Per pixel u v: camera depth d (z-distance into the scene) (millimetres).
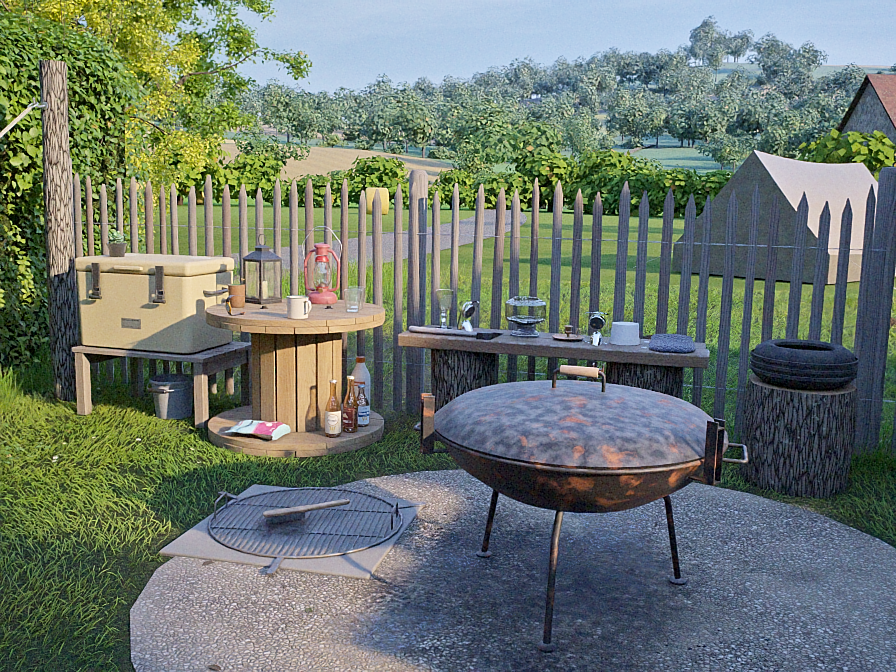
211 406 4064
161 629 1962
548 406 1991
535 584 2242
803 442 2932
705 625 2038
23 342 4568
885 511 2841
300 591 2172
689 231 3497
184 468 3123
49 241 3979
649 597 2179
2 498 2781
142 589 2168
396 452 3397
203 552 2374
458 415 2037
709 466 1861
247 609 2069
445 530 2596
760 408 3028
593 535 2581
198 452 3269
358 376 3712
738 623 2050
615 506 1920
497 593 2186
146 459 3231
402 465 3233
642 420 1936
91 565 2299
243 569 2291
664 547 2500
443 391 3515
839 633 2008
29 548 2397
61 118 3920
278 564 2297
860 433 3446
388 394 4401
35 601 2068
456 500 2858
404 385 4621
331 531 2547
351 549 2400
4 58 4267
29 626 1965
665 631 2006
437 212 3793
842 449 2954
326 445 3334
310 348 3434
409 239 3889
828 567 2379
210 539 2465
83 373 3822
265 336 3436
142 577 2236
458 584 2232
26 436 3452
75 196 4330
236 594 2146
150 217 4220
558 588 2220
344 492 2911
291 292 4054
